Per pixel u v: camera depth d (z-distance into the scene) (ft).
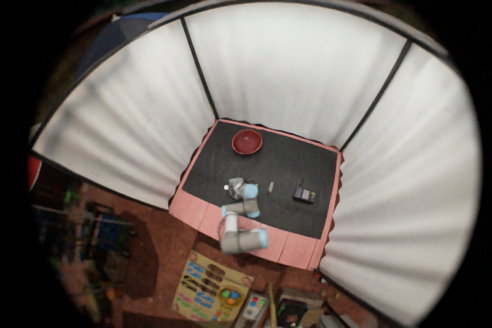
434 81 0.505
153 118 2.150
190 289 4.260
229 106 3.725
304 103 2.769
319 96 2.423
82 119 0.837
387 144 1.506
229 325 3.467
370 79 1.566
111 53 0.794
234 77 2.787
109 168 1.468
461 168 0.308
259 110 3.572
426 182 0.662
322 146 3.604
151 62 1.526
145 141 2.123
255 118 3.872
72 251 4.286
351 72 1.667
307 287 4.141
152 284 4.247
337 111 2.550
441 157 0.527
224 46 2.048
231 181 2.567
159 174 2.686
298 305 2.964
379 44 0.976
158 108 2.165
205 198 3.235
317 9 0.991
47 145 0.459
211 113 3.943
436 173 0.557
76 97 0.673
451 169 0.400
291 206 3.020
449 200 0.392
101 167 1.325
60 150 0.638
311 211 2.928
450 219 0.337
